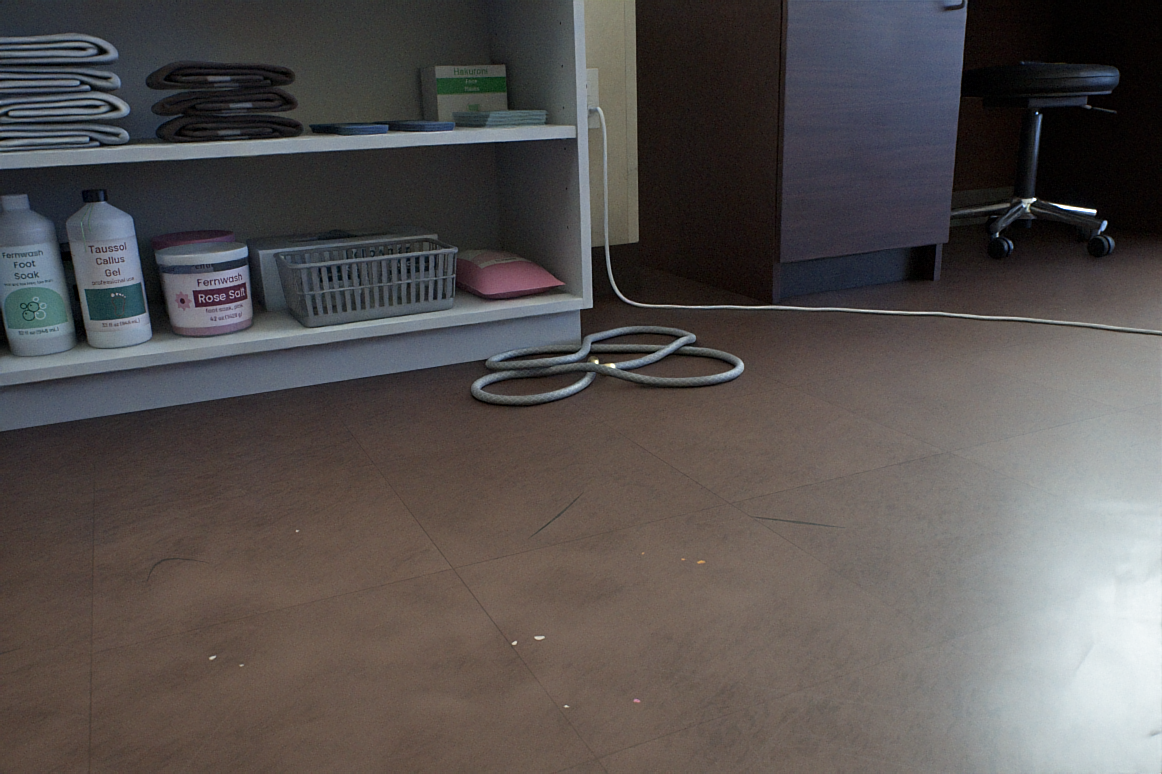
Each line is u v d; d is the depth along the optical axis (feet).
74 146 4.347
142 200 5.426
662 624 2.646
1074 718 2.207
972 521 3.195
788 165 6.089
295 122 4.743
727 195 6.657
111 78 4.372
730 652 2.506
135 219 5.436
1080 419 4.096
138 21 5.195
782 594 2.780
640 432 4.112
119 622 2.746
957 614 2.648
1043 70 7.292
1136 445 3.794
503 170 6.138
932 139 6.523
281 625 2.703
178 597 2.874
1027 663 2.418
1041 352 5.091
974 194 9.412
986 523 3.178
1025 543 3.034
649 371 4.981
